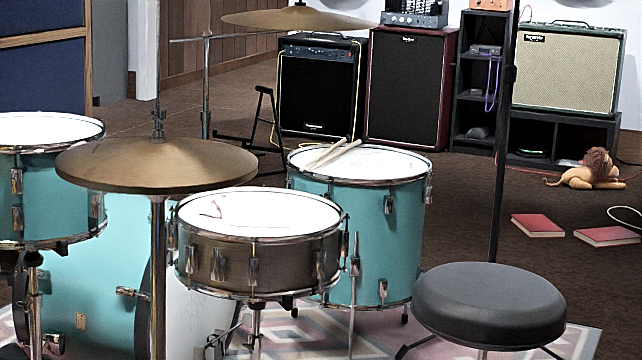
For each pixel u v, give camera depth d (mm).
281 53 5580
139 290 2328
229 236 1949
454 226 4167
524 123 5596
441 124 5382
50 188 1917
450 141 5461
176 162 1637
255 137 5622
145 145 1693
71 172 1607
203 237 1987
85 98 3647
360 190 2622
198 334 2595
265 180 4739
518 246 3949
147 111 6190
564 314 2070
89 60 3620
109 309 2369
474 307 2009
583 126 5470
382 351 2930
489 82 5628
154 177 1579
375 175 2680
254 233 1986
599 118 5082
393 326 3112
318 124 5606
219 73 7691
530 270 3684
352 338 3010
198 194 2215
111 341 2388
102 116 5985
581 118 5060
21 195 1901
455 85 5374
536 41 5087
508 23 5184
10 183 1892
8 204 1903
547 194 4724
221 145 1797
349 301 2710
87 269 2403
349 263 2680
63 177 1634
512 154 5345
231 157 1713
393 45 5394
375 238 2665
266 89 4859
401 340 3012
